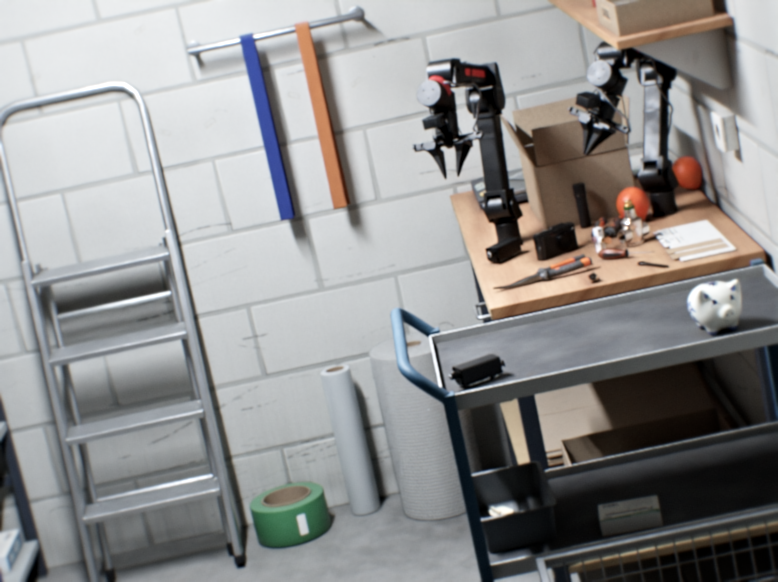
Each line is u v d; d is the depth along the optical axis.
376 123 5.370
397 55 5.325
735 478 3.795
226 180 5.387
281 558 5.331
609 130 4.368
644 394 5.061
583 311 3.925
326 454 5.597
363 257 5.460
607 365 3.490
